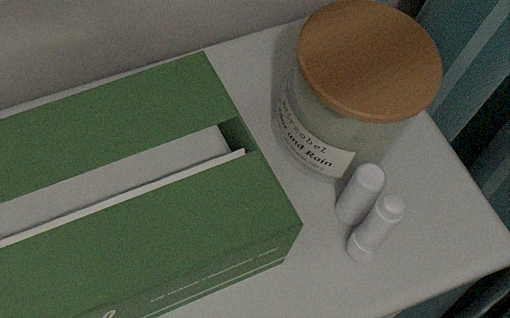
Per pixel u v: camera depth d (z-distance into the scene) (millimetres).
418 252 508
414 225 518
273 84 576
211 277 459
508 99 680
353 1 502
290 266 499
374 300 489
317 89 465
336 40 484
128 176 486
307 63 474
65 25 530
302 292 490
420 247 510
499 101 687
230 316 480
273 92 572
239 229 449
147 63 607
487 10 531
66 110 488
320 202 525
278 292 489
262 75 580
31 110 487
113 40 565
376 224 463
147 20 562
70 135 479
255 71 582
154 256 438
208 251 441
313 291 491
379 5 501
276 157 543
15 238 439
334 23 492
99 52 571
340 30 489
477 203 529
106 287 427
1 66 540
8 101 577
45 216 469
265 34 602
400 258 505
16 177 461
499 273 832
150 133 482
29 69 555
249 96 570
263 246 453
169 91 499
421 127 561
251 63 586
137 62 600
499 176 609
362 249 488
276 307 484
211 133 505
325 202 525
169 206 455
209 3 574
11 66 544
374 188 476
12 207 471
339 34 487
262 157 475
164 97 497
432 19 580
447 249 510
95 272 431
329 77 469
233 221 451
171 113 490
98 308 420
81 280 429
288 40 599
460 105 602
